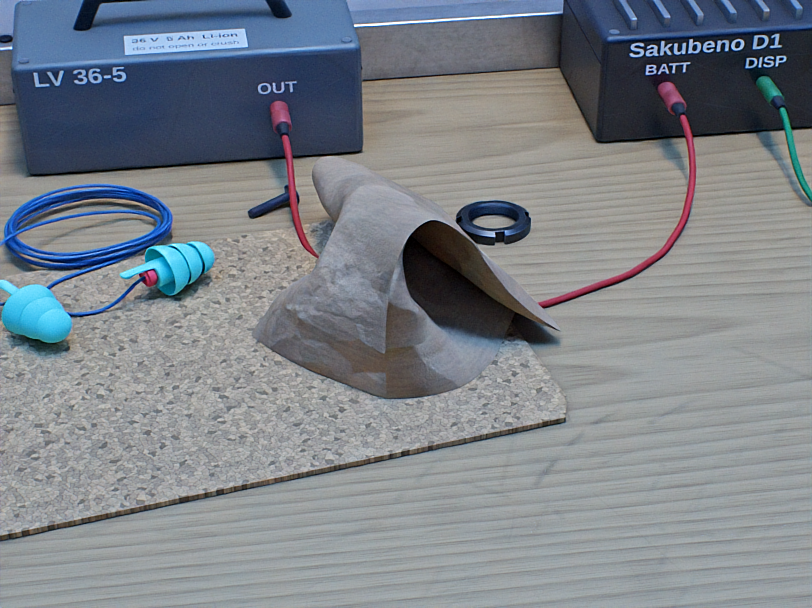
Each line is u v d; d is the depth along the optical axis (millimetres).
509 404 892
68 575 796
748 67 1099
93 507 828
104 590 788
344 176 956
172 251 961
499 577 793
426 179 1085
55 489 839
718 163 1099
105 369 918
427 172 1092
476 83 1190
